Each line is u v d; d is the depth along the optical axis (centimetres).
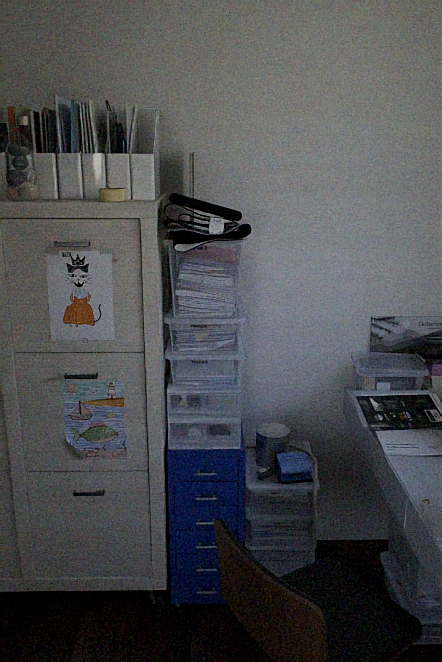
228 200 233.5
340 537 276.6
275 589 140.2
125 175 192.9
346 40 218.1
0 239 187.6
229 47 218.0
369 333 250.0
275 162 229.8
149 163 191.9
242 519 223.4
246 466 236.6
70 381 202.1
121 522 218.1
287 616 140.4
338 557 264.9
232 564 157.7
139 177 193.1
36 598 239.7
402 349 250.4
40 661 209.8
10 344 197.3
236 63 219.6
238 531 224.9
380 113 225.5
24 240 188.6
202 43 217.5
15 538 219.1
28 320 195.9
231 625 226.3
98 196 194.8
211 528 224.5
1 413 205.0
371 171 231.4
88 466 211.4
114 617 229.9
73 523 217.8
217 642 218.3
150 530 219.4
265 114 224.8
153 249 189.4
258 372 253.9
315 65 220.3
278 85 222.0
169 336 227.1
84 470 211.8
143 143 213.8
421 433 210.9
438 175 232.3
